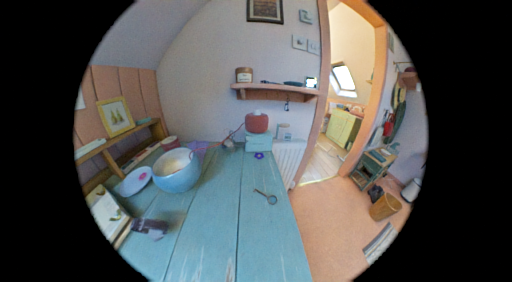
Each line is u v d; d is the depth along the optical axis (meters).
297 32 0.303
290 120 0.551
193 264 0.052
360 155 0.776
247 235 0.113
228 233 0.114
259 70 0.419
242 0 0.206
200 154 0.335
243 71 0.337
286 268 0.055
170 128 0.549
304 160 0.696
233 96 0.480
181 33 0.274
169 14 0.138
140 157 0.253
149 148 0.321
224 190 0.206
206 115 0.523
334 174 1.027
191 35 0.293
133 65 0.194
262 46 0.356
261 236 0.111
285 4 0.212
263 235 0.112
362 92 1.068
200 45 0.332
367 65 0.617
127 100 0.221
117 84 0.149
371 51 0.410
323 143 1.877
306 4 0.191
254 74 0.429
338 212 0.547
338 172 1.029
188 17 0.218
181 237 0.088
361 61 0.667
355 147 0.781
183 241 0.083
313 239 0.407
